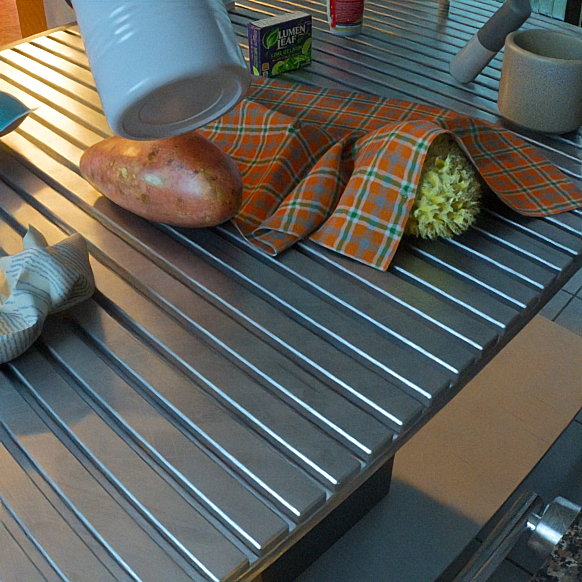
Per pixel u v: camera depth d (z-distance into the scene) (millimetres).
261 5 1180
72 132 813
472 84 908
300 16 909
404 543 1045
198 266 607
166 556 390
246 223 654
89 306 567
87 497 422
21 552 388
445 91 889
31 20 2420
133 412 479
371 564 1018
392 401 485
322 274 597
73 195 704
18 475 433
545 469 1408
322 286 584
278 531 404
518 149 765
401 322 548
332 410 479
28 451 449
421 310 559
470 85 905
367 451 452
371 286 586
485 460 1167
